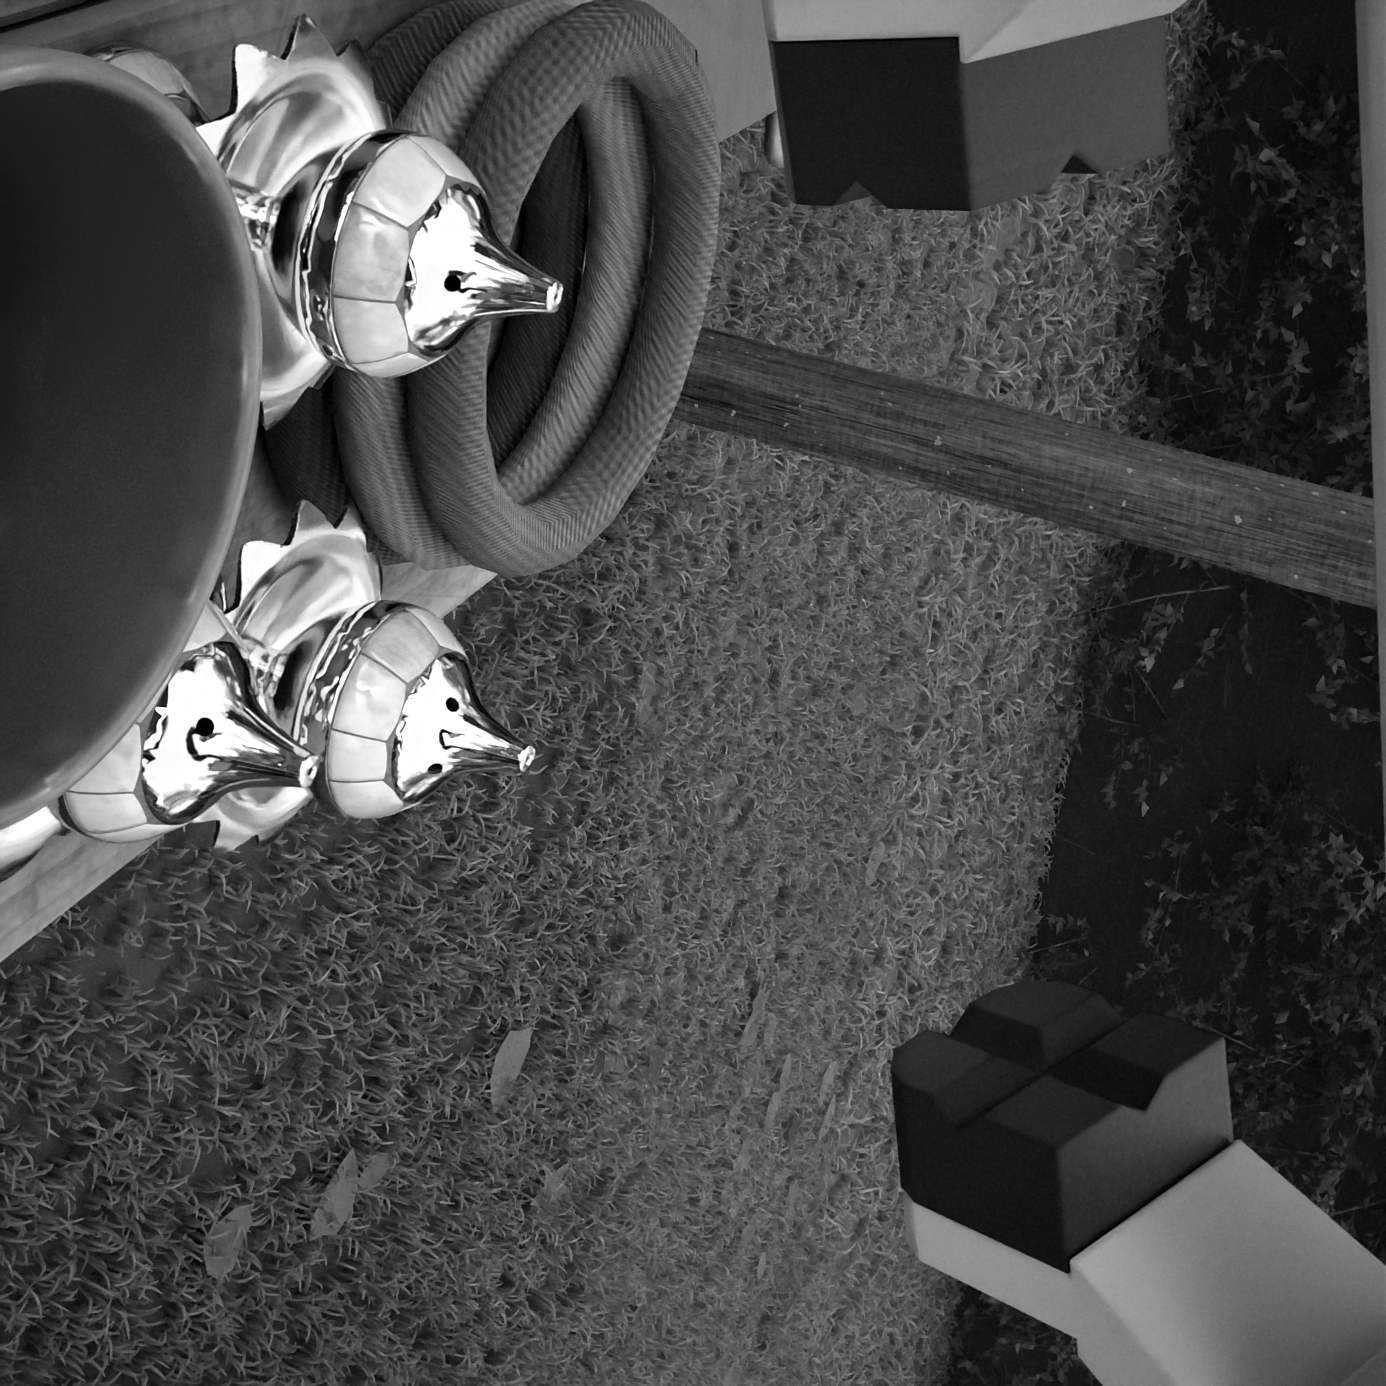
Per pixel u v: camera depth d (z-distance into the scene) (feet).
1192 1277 0.499
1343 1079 18.960
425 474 1.729
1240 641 17.885
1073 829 19.255
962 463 7.866
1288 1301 0.499
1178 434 17.390
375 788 1.560
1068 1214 0.495
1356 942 18.555
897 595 12.768
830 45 0.435
